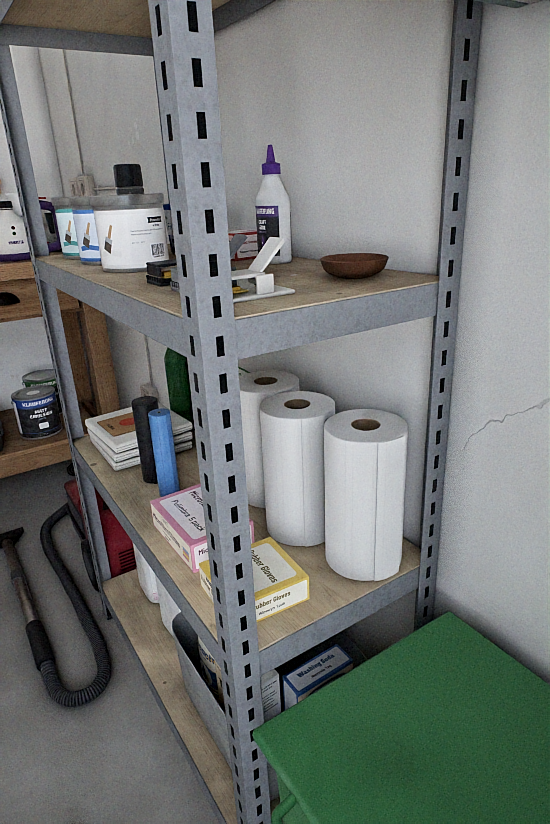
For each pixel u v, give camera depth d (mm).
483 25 589
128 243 847
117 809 1026
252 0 896
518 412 667
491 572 766
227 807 925
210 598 779
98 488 1146
